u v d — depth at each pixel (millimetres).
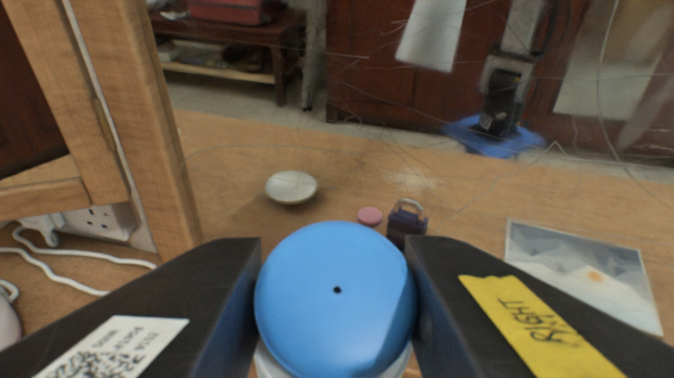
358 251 101
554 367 60
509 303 78
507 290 83
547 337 67
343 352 90
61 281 559
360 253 101
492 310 75
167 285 87
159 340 67
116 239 624
